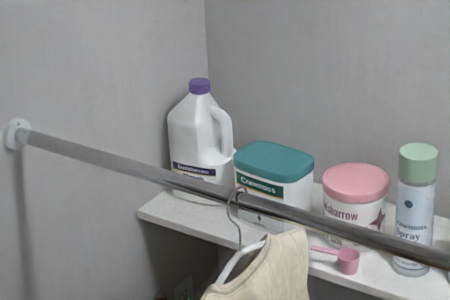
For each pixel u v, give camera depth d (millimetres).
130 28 1672
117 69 1666
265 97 1876
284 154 1715
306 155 1708
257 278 1329
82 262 1704
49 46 1498
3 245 1509
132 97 1724
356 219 1604
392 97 1708
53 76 1522
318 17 1725
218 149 1802
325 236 1674
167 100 1827
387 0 1630
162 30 1759
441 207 1749
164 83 1804
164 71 1795
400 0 1616
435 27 1600
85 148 1388
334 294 1997
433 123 1682
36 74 1486
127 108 1718
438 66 1628
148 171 1321
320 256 1646
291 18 1760
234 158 1707
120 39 1654
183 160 1796
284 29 1780
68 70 1551
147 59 1738
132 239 1829
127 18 1658
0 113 1435
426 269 1580
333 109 1794
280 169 1661
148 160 1816
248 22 1821
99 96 1638
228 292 1272
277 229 1705
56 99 1541
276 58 1819
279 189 1660
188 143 1771
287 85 1832
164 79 1801
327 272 1602
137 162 1339
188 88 1883
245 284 1306
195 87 1741
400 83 1686
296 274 1421
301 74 1802
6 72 1427
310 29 1746
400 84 1686
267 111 1888
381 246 1136
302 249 1435
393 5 1627
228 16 1842
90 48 1588
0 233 1496
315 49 1759
